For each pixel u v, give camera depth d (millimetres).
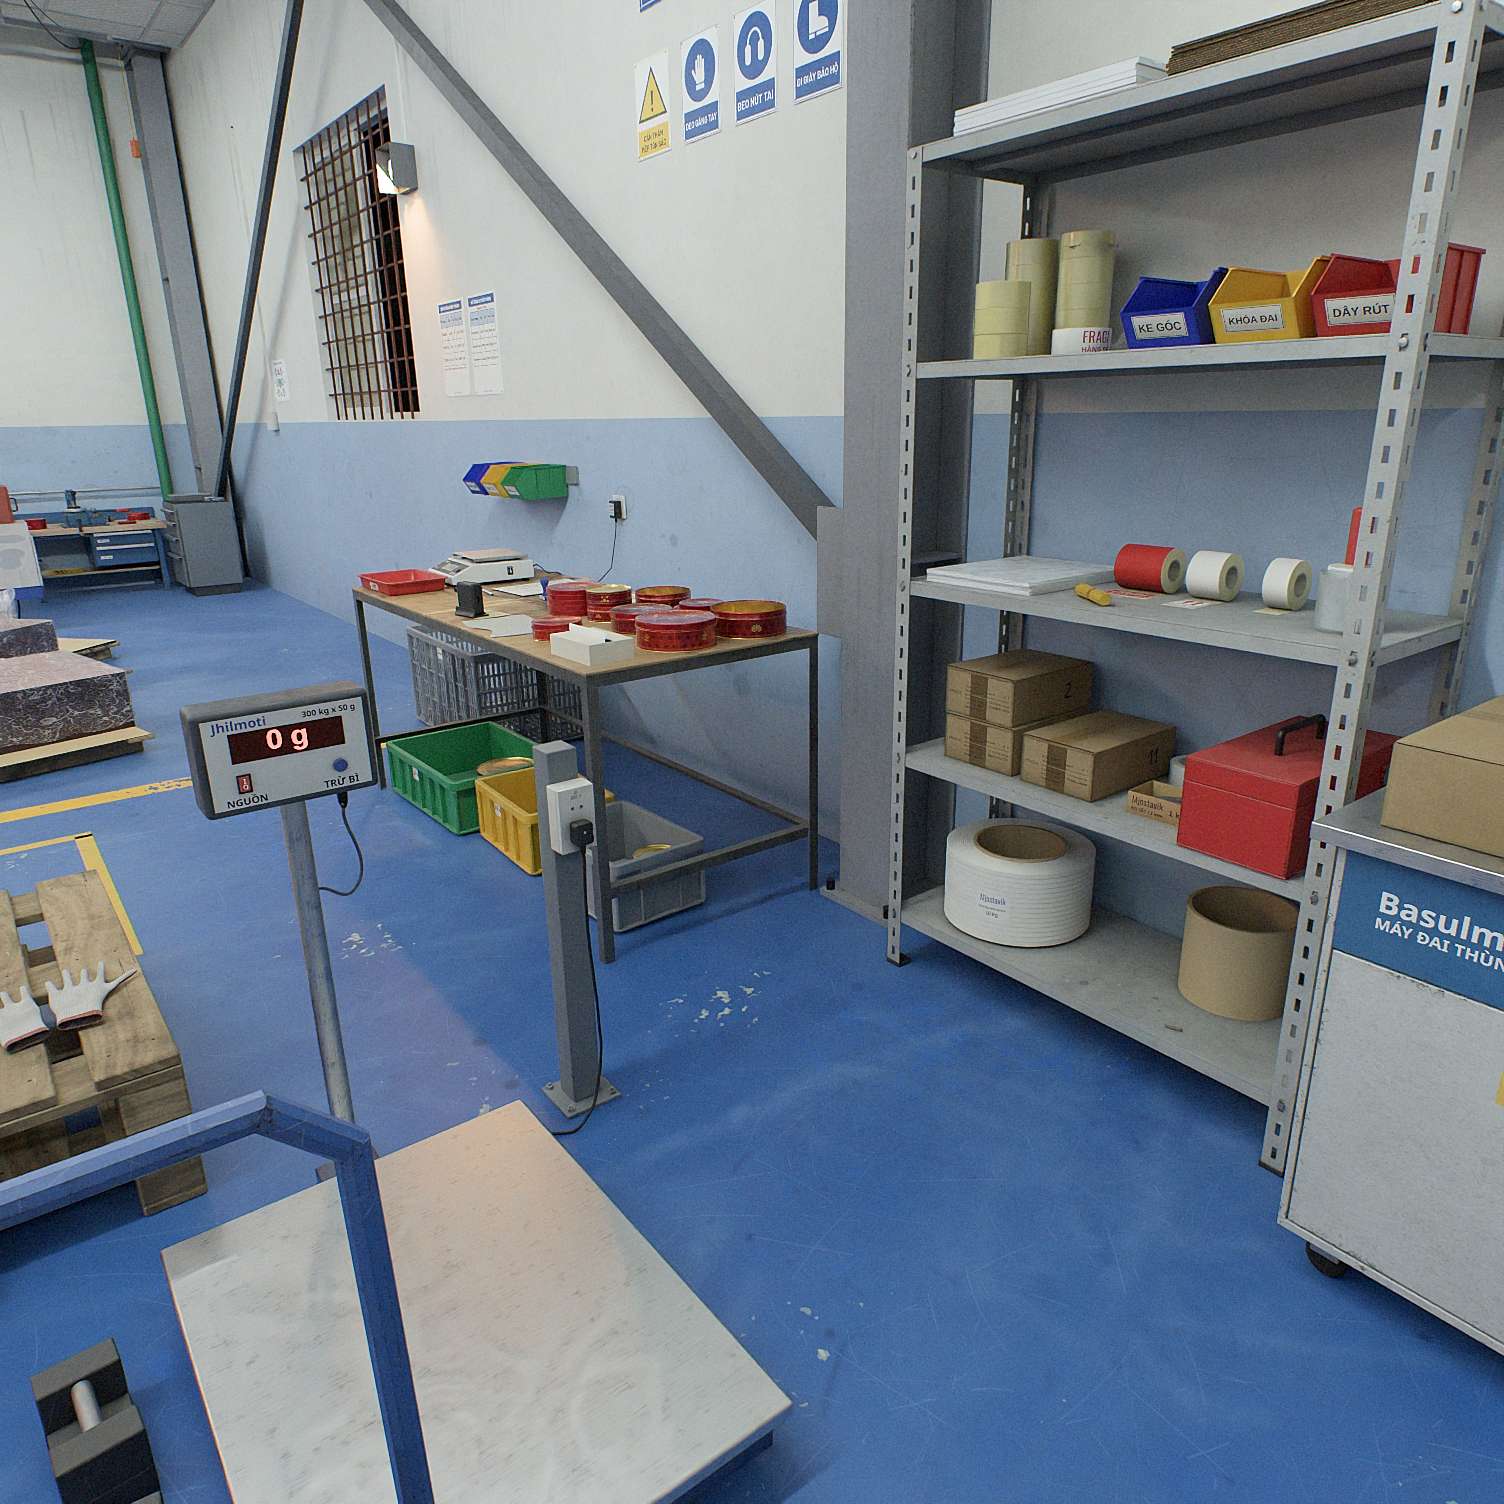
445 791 3482
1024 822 2595
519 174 3915
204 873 3205
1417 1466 1359
